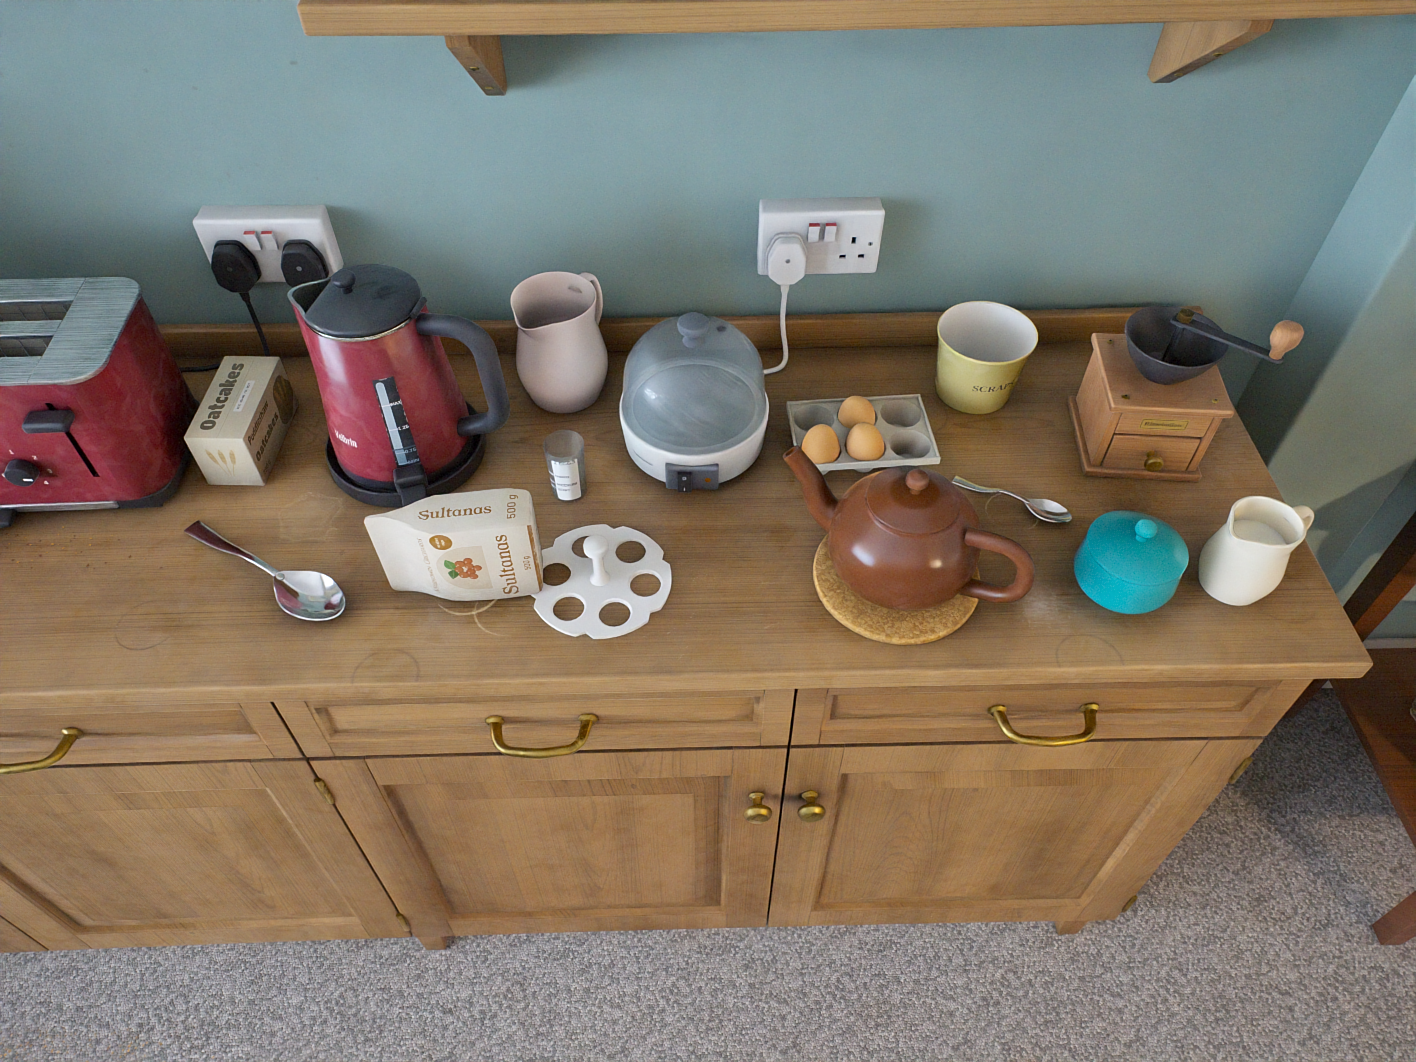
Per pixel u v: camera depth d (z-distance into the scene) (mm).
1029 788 1261
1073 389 1290
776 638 1044
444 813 1274
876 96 1128
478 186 1198
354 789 1217
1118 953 1719
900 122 1151
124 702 1021
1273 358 1051
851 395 1284
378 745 1141
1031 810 1307
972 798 1278
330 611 1061
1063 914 1580
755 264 1287
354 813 1265
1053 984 1686
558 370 1203
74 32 1061
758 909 1538
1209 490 1176
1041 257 1291
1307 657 1028
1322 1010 1663
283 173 1181
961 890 1503
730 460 1145
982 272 1305
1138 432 1142
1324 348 1288
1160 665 1023
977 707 1113
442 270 1283
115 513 1159
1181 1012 1660
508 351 1336
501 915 1542
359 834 1310
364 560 1113
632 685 1022
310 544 1129
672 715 1111
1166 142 1179
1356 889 1790
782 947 1725
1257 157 1197
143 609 1072
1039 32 1082
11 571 1106
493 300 1319
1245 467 1199
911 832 1349
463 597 1063
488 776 1203
